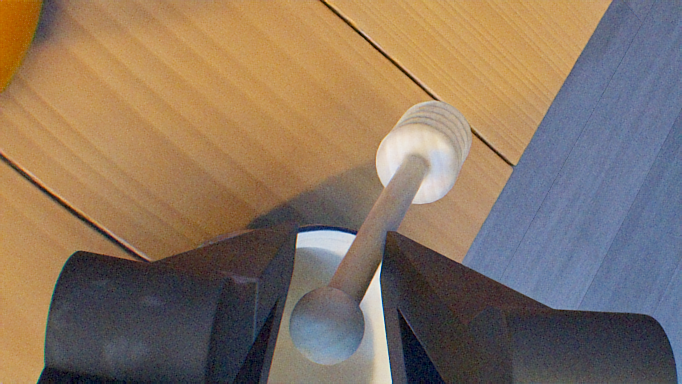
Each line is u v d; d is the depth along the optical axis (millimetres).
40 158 265
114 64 280
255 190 329
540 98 417
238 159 322
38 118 262
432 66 374
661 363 99
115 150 287
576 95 1462
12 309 264
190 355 83
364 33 350
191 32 300
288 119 333
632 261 1609
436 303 124
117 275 84
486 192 404
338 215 355
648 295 1651
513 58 403
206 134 311
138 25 284
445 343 118
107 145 284
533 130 417
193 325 84
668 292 1688
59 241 275
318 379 321
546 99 419
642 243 1620
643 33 1545
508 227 1407
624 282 1603
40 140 264
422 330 130
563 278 1502
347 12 343
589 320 100
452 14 377
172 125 301
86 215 282
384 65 359
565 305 1514
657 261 1654
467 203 398
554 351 95
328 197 351
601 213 1539
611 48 1499
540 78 415
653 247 1641
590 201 1518
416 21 365
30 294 269
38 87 260
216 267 116
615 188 1553
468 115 391
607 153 1528
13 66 203
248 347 113
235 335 100
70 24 264
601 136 1513
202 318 84
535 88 414
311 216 347
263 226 333
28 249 266
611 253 1570
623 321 102
